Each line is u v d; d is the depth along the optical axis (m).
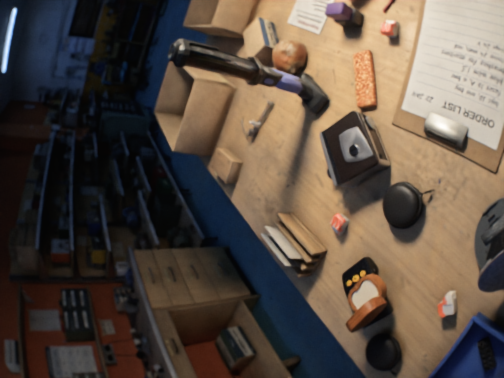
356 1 0.546
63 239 2.213
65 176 2.903
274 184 0.784
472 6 0.315
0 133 3.364
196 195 3.167
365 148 0.490
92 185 3.529
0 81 3.867
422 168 0.444
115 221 3.128
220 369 2.045
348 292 0.529
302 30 0.701
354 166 0.510
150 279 1.919
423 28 0.413
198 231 2.678
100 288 2.325
